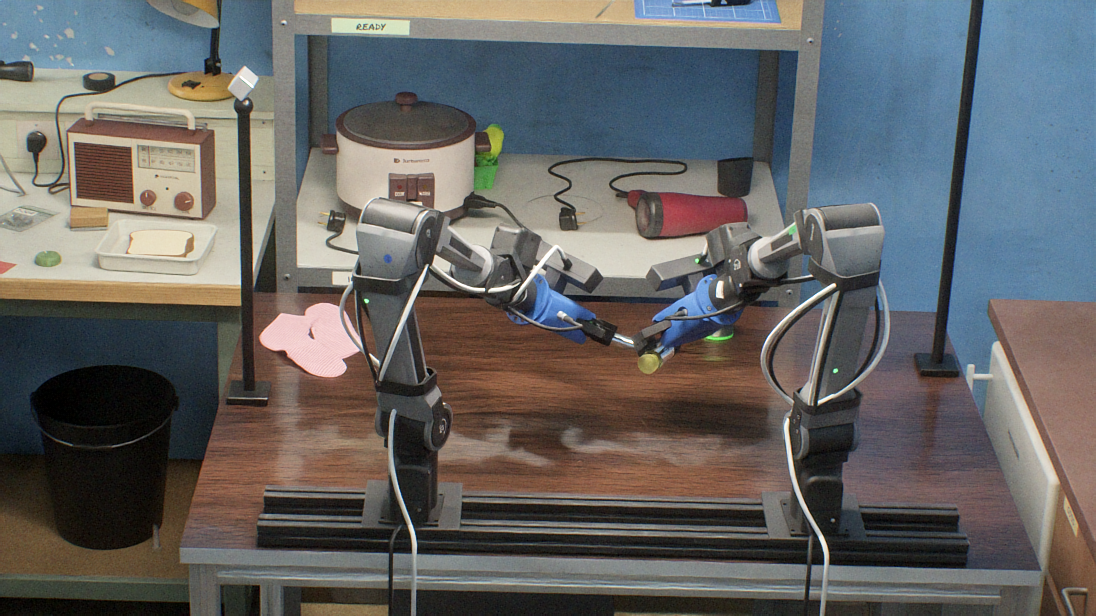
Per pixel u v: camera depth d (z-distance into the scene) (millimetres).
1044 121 4453
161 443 4345
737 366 3504
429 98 4432
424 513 2941
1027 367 3552
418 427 2914
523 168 4392
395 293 2773
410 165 4005
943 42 4388
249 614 4506
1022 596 2996
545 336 3580
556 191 4286
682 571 2966
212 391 4685
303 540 2958
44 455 4358
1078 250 4562
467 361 3487
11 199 4154
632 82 4420
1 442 4731
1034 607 3435
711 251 3169
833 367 2872
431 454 2944
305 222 4102
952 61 4404
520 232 3082
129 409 4495
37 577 4268
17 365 4661
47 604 4514
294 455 3189
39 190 4199
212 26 4236
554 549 2966
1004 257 4568
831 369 2872
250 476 3129
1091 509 3139
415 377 2871
